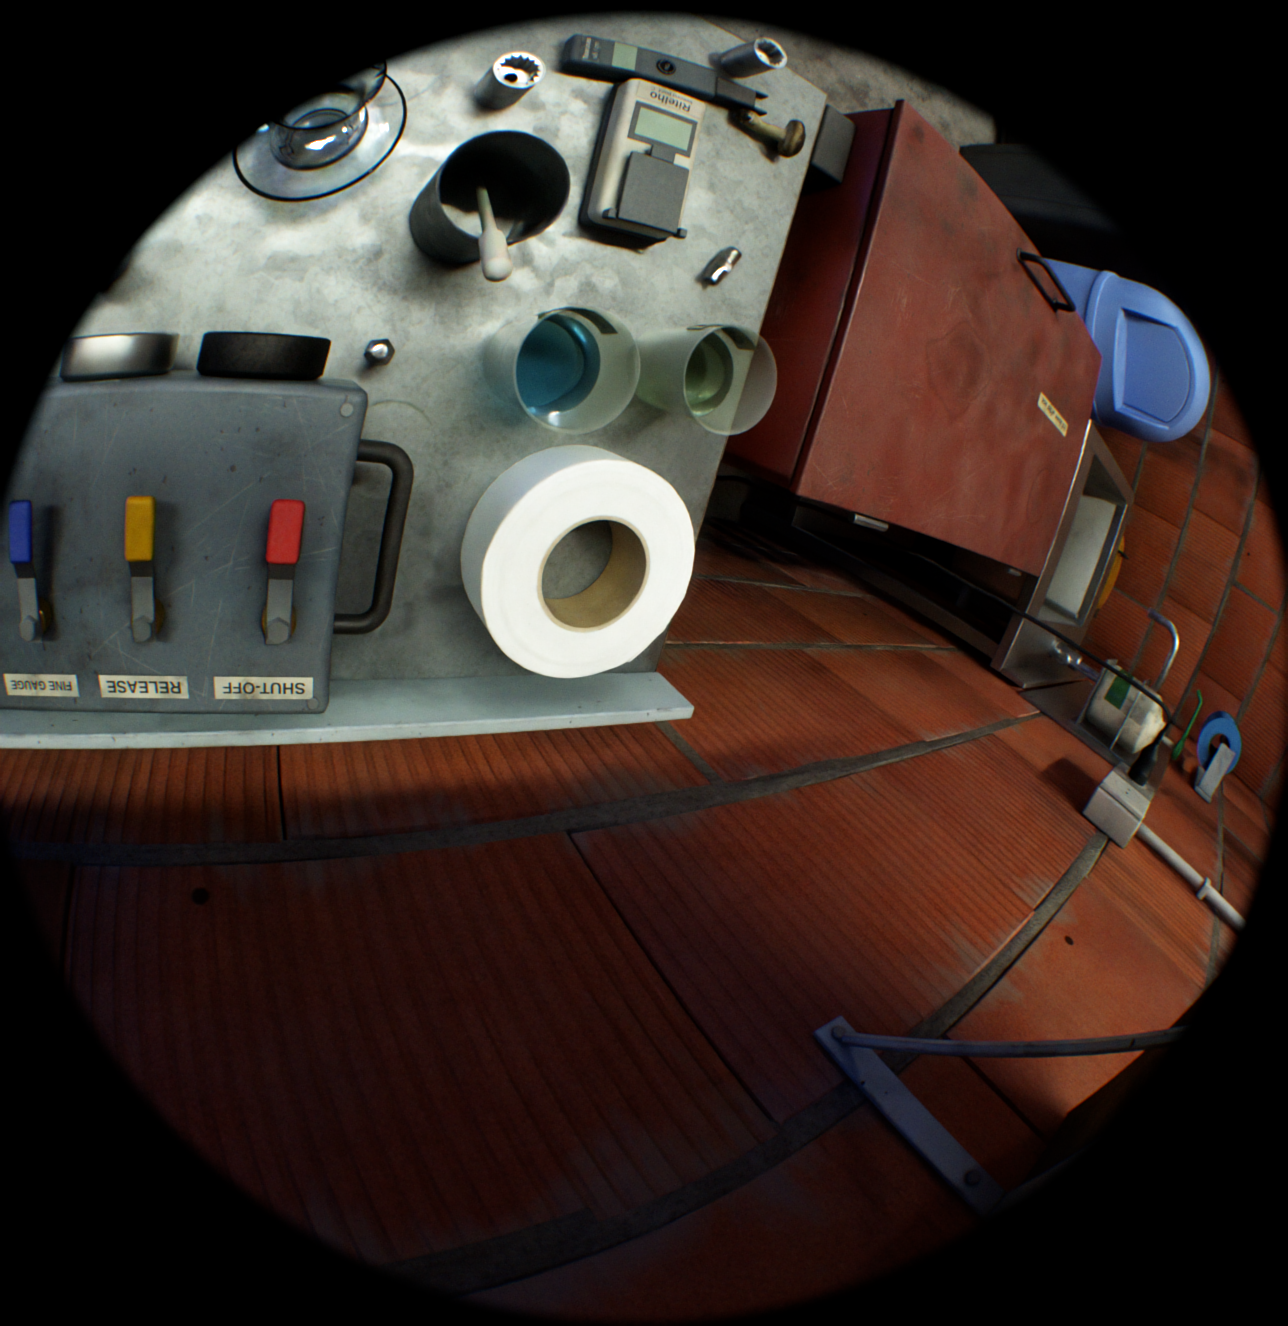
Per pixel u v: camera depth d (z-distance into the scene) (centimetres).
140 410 16.3
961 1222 15.2
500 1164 17.3
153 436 17.3
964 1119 21.8
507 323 32.3
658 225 29.4
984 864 45.8
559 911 31.8
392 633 39.5
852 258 40.1
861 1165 19.4
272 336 19.0
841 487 51.0
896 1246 14.5
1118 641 157.9
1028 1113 21.5
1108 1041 14.0
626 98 23.6
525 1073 22.0
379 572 30.7
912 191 36.4
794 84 28.1
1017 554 77.5
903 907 38.4
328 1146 15.2
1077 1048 15.1
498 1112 19.7
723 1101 22.7
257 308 23.7
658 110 24.6
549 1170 17.7
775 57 23.5
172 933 20.5
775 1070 24.7
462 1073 21.0
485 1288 11.5
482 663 44.6
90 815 23.2
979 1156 19.2
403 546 36.8
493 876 32.8
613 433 40.2
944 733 69.9
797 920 35.4
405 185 23.8
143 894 21.3
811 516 150.8
